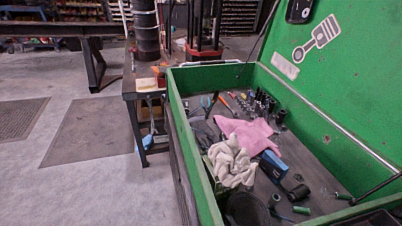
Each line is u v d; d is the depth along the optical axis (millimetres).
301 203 607
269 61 1033
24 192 1569
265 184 654
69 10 4120
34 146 1947
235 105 1026
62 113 2381
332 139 681
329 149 699
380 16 553
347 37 638
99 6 4118
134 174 1747
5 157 1829
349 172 639
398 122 532
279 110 866
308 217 574
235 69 1093
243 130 805
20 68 3256
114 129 2190
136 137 1535
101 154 1896
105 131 2159
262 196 618
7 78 2973
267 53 1044
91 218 1432
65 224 1394
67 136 2067
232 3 4995
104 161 1843
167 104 1061
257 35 5785
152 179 1717
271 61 1016
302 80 828
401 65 517
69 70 3307
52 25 2458
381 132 570
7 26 2407
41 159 1826
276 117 888
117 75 3128
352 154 620
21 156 1844
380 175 553
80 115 2357
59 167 1766
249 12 5206
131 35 2093
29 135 2062
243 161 478
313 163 738
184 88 1077
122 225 1404
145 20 1432
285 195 626
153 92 1290
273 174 648
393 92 536
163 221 1440
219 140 799
